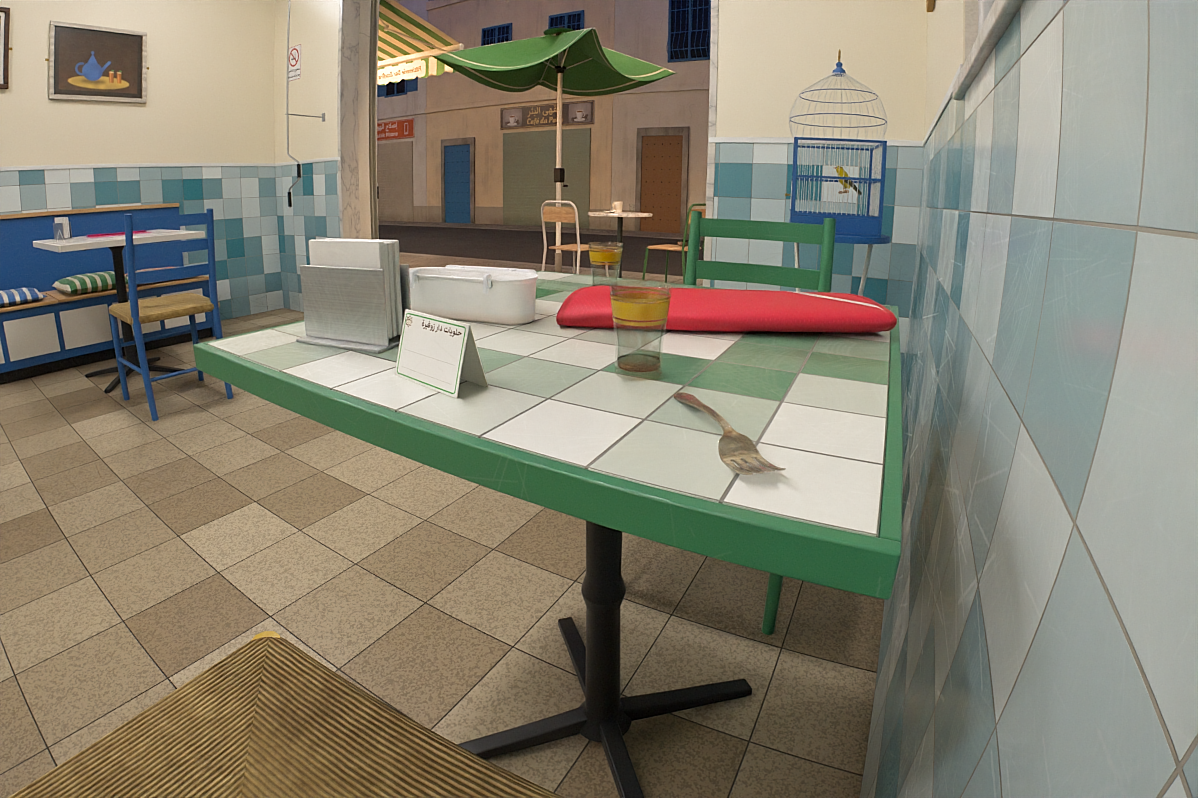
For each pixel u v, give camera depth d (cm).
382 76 549.5
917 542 82.2
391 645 100.6
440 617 110.3
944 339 90.1
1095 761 14.7
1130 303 20.7
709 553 28.7
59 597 93.5
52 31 235.0
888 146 206.4
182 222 195.4
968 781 27.4
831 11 206.2
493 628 108.4
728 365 53.5
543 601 117.9
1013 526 33.6
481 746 76.6
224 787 32.3
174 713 37.2
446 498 159.5
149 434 181.0
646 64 526.2
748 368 52.6
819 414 41.3
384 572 123.4
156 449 170.4
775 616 107.0
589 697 80.2
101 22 260.8
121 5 269.2
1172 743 10.9
